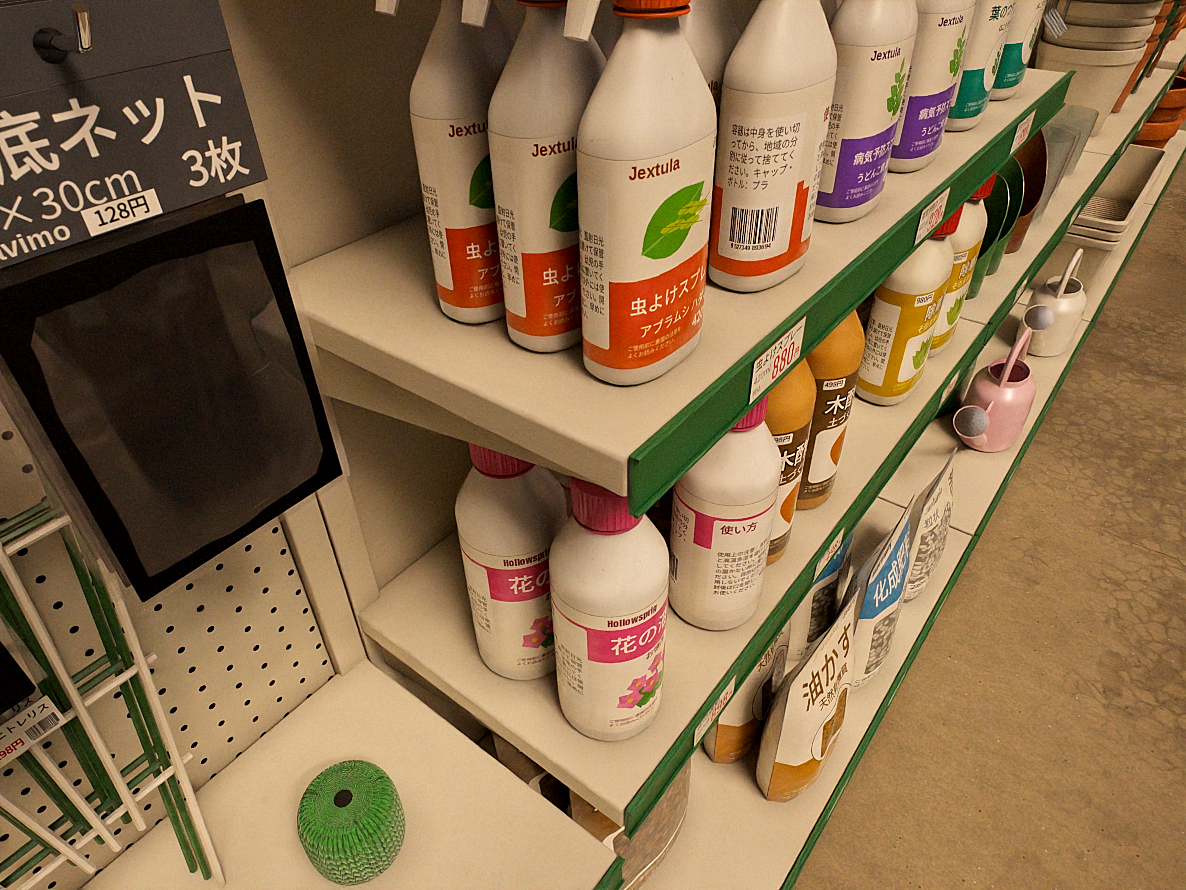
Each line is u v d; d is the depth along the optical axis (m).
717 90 0.469
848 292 0.539
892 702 1.206
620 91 0.338
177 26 0.284
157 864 0.618
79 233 0.282
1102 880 0.996
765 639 0.724
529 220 0.399
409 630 0.719
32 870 0.568
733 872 0.903
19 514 0.460
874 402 0.975
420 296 0.513
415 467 0.740
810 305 0.482
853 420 0.955
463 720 0.990
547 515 0.574
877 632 1.015
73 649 0.530
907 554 1.047
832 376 0.724
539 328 0.437
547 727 0.637
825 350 0.710
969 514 1.359
